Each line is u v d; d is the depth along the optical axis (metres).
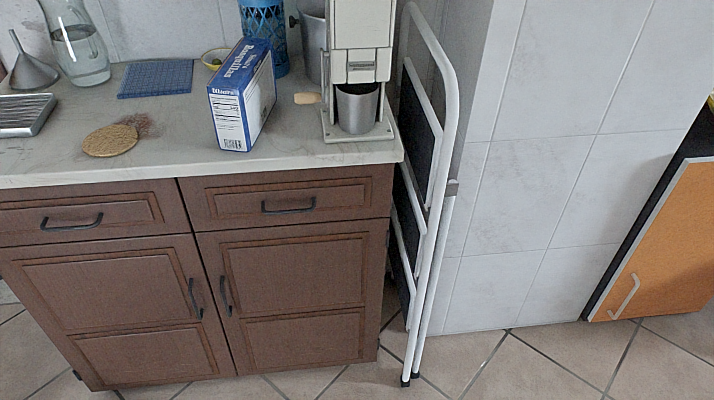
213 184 0.917
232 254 1.045
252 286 1.128
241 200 0.942
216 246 1.033
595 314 1.572
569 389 1.495
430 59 1.243
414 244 1.173
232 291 1.139
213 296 1.166
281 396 1.467
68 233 0.956
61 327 1.152
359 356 1.420
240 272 1.089
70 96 1.028
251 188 0.930
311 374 1.520
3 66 1.114
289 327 1.263
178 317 1.175
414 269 1.201
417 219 1.135
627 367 1.552
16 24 1.062
